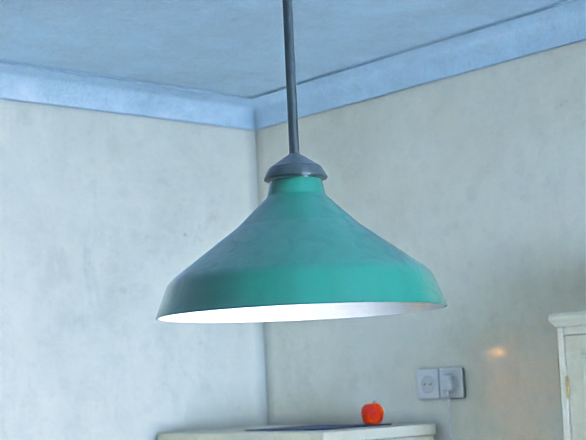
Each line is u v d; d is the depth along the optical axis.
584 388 2.914
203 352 4.054
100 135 3.897
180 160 4.087
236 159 4.241
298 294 1.317
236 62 3.742
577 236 3.325
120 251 3.894
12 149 3.691
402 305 1.578
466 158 3.616
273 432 3.505
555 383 3.354
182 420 3.969
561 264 3.358
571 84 3.362
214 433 3.674
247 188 4.257
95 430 3.759
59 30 3.331
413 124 3.773
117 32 3.374
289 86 1.502
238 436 3.593
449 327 3.633
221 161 4.198
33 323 3.667
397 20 3.384
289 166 1.464
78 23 3.276
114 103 3.933
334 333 3.978
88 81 3.830
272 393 4.179
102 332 3.816
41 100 3.766
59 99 3.806
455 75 3.661
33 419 3.630
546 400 3.373
